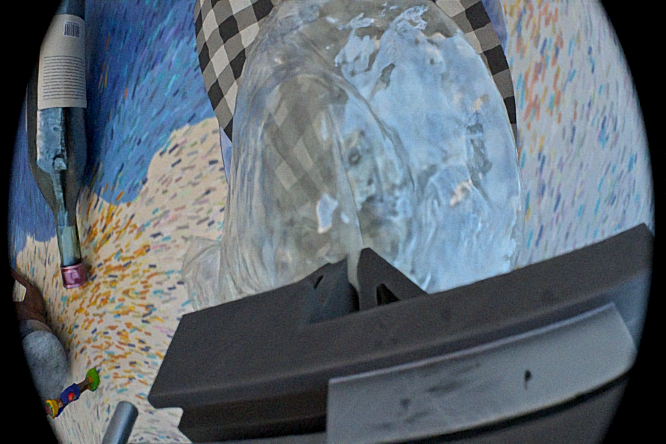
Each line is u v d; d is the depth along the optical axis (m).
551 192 0.259
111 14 0.314
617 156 0.245
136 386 0.345
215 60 0.249
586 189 0.253
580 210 0.255
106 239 0.335
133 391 0.346
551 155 0.256
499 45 0.216
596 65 0.242
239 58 0.236
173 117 0.309
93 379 0.348
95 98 0.324
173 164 0.313
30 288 0.340
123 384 0.348
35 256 0.361
